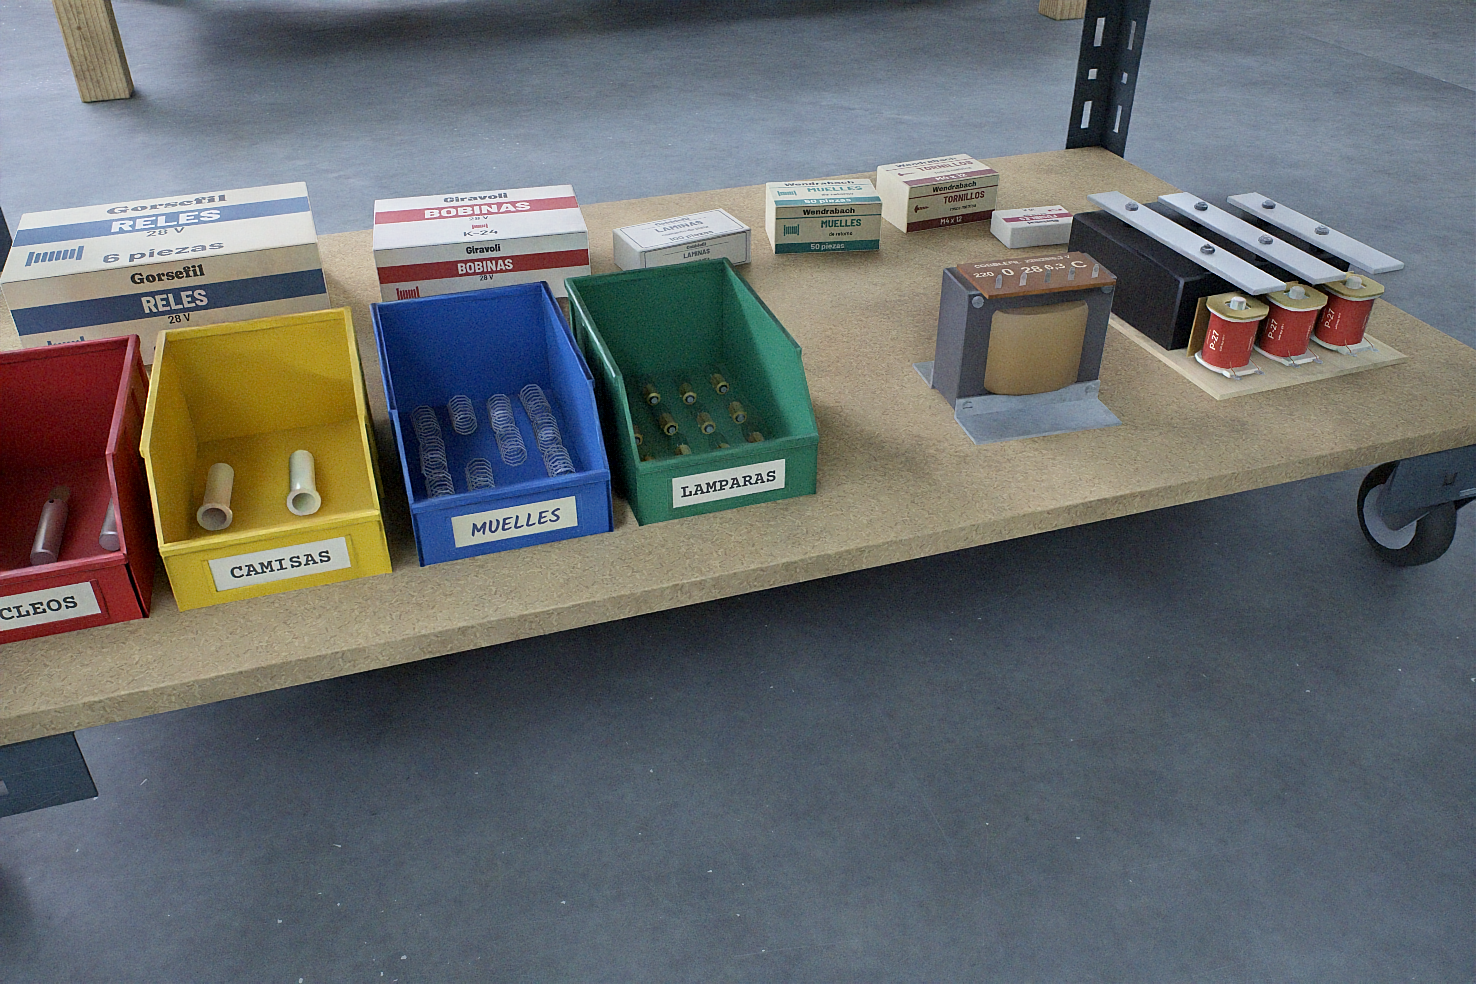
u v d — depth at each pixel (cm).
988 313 71.2
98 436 70.0
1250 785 69.5
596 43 215.6
